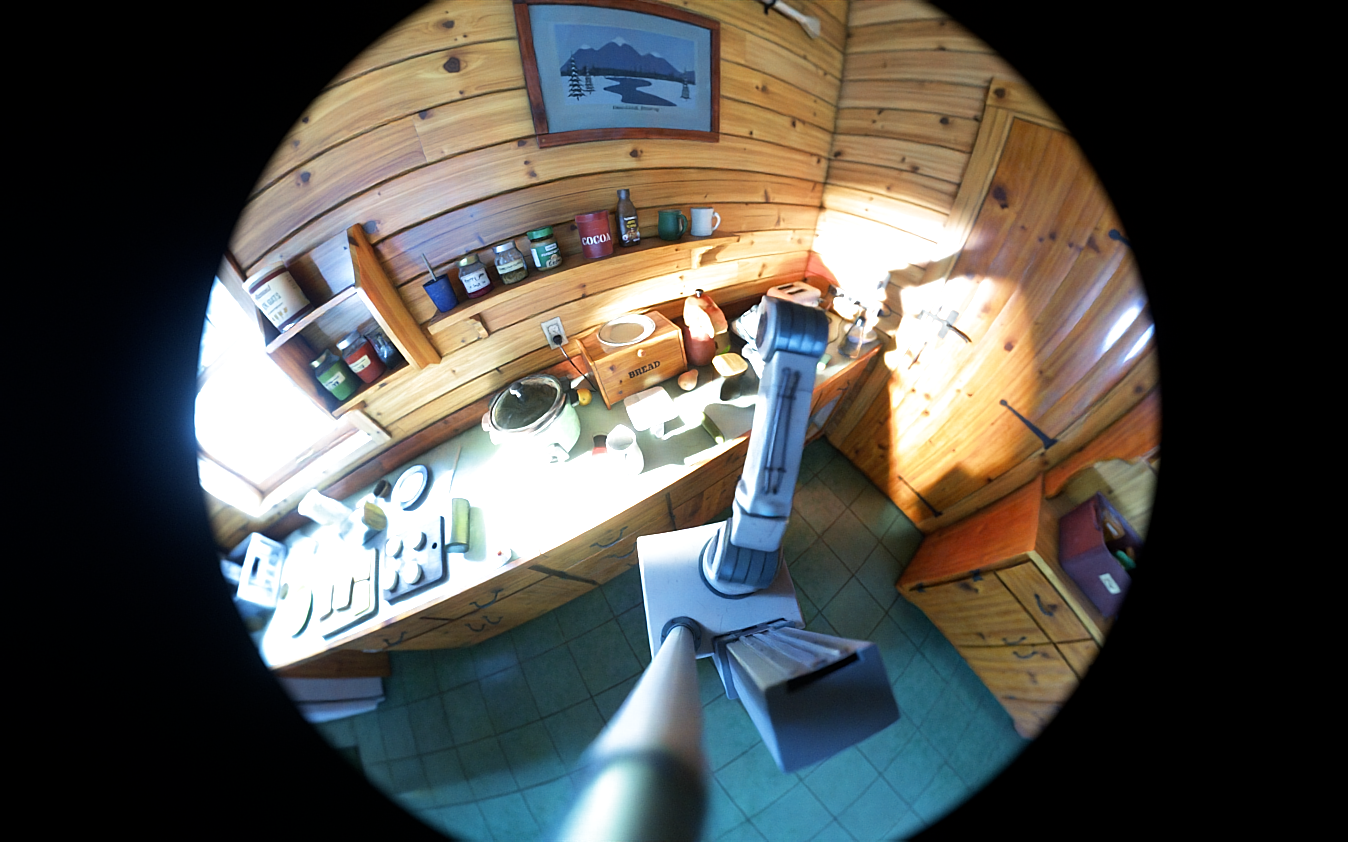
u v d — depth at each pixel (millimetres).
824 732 125
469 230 486
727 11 299
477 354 718
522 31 204
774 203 934
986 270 570
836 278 1218
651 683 123
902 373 1103
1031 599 395
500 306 673
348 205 257
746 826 393
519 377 869
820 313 310
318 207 208
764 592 487
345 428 577
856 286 1139
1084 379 358
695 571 528
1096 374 313
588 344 840
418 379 630
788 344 316
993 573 547
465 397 778
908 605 997
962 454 922
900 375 1118
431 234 432
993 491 797
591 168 546
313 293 290
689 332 916
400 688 656
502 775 497
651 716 77
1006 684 421
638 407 773
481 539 574
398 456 697
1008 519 627
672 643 258
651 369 892
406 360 497
